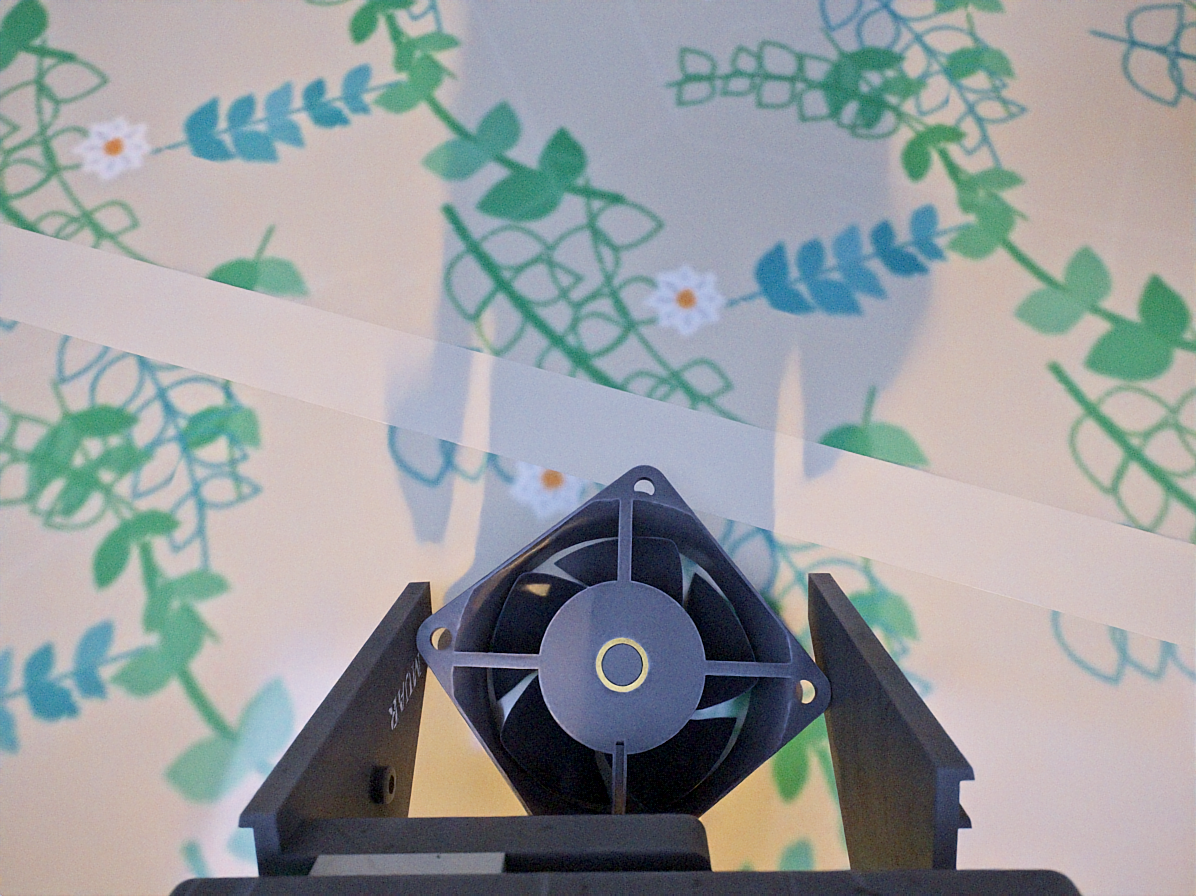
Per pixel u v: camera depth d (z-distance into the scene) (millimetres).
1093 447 198
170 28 233
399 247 213
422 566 188
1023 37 234
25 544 189
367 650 144
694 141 223
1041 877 87
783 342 205
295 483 194
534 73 229
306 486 194
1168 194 219
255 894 88
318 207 216
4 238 213
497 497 193
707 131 224
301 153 221
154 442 197
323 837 103
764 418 199
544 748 167
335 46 232
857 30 234
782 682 158
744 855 171
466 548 189
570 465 195
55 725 178
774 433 198
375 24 234
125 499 192
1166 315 208
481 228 215
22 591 186
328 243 213
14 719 178
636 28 234
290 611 185
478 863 97
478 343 205
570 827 103
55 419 198
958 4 237
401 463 195
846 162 221
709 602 182
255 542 190
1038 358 204
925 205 217
